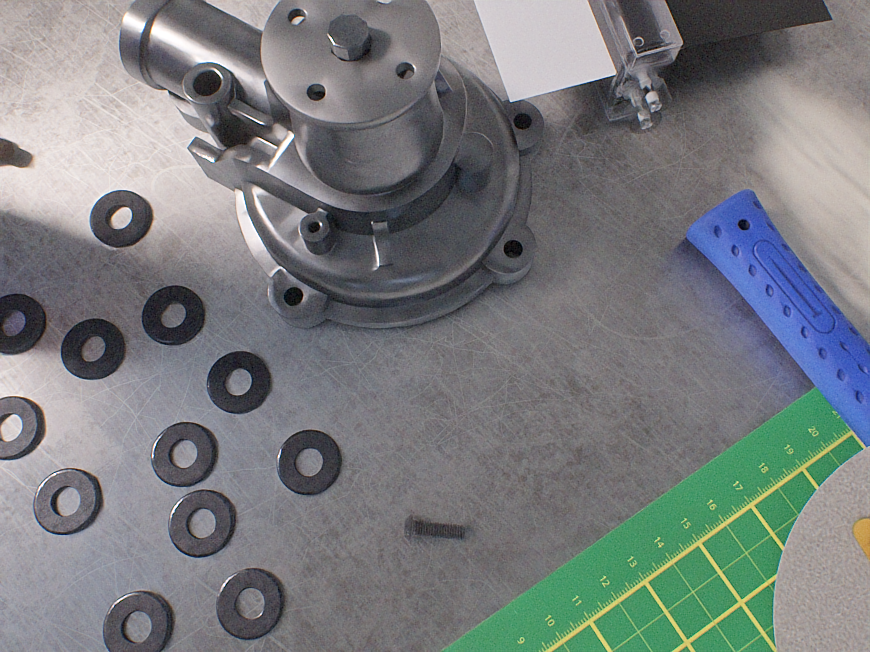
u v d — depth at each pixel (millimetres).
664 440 297
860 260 315
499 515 290
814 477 290
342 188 266
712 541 284
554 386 302
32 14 349
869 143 329
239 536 289
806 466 291
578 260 316
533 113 316
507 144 298
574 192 324
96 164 329
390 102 222
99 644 279
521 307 311
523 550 286
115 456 297
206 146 301
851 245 317
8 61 343
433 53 226
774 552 283
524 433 298
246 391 303
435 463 295
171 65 294
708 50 341
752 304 299
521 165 316
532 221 321
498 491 292
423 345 307
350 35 221
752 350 306
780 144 329
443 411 300
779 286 289
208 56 288
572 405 300
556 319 310
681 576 281
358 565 285
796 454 292
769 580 281
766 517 286
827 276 313
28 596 284
